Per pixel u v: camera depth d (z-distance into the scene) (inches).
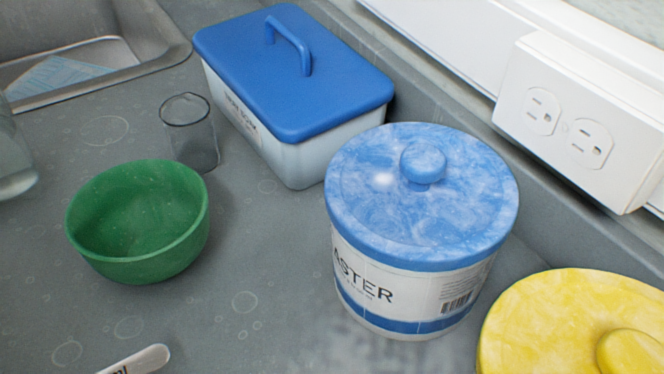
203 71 27.37
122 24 38.63
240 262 19.33
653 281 15.61
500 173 15.47
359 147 16.35
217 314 17.93
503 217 14.36
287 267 19.15
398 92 22.79
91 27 39.63
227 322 17.72
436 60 21.05
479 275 15.19
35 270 19.29
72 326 17.77
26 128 24.47
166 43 29.52
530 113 14.92
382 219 14.46
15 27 37.19
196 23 30.49
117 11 38.31
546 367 11.66
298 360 16.80
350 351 16.97
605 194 13.96
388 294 15.20
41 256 19.69
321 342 17.19
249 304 18.16
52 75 36.47
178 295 18.45
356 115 20.05
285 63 21.64
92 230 18.57
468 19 17.01
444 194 15.05
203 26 30.27
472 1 16.57
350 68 21.35
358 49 24.23
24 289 18.77
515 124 15.64
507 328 12.23
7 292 18.71
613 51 13.52
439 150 14.68
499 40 16.25
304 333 17.40
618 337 10.93
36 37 38.19
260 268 19.14
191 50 28.49
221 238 20.08
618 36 13.94
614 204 13.86
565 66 13.70
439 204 14.80
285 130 18.91
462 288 15.11
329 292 18.42
